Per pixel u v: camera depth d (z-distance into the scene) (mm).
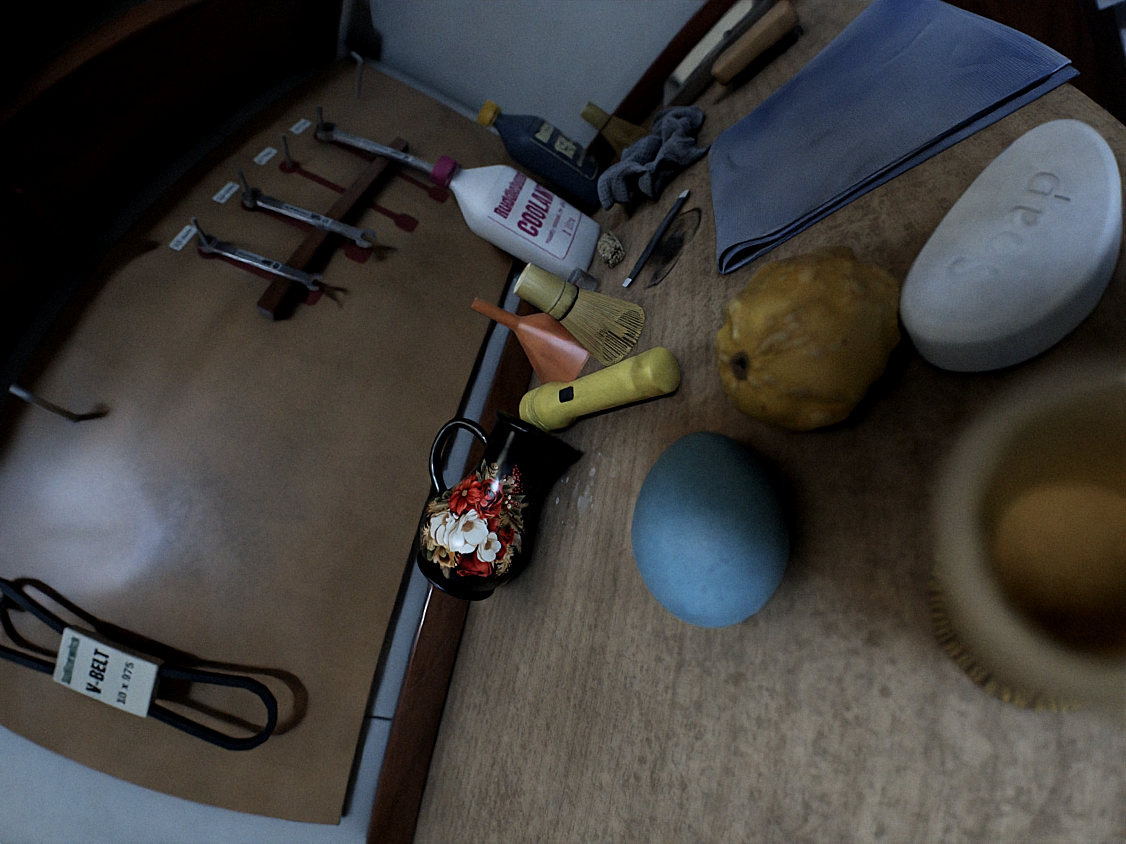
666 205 339
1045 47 58
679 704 134
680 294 260
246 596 275
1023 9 212
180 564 252
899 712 72
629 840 116
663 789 119
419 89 574
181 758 196
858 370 91
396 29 490
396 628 348
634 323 305
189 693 222
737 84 287
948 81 101
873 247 133
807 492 128
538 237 438
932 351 85
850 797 69
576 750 168
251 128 377
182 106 286
